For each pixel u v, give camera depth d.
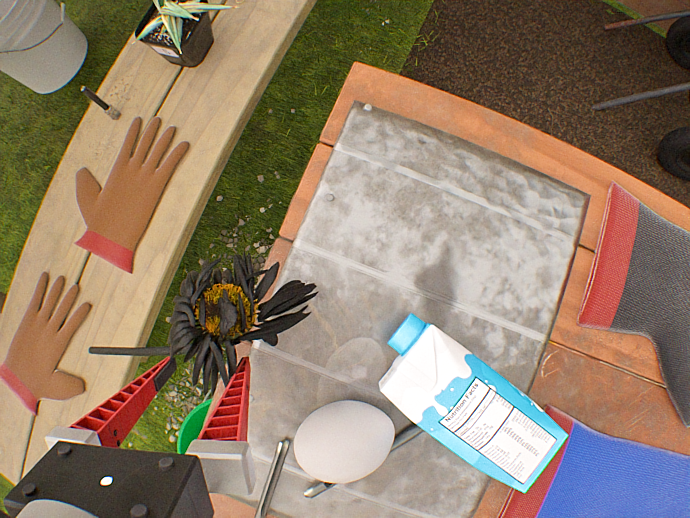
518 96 1.031
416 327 0.291
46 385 0.556
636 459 0.304
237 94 0.596
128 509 0.113
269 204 1.028
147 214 0.575
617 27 0.991
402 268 0.339
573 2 1.058
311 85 1.057
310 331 0.337
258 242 1.019
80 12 1.131
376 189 0.347
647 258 0.321
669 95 1.015
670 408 0.314
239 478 0.154
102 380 0.561
